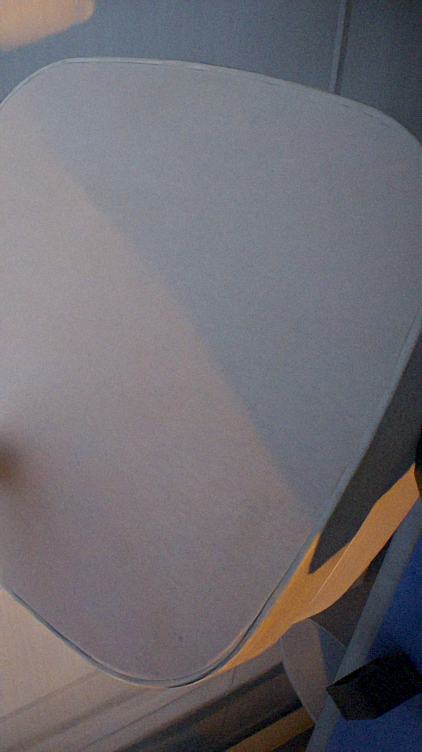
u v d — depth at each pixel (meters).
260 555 0.095
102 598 0.111
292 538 0.092
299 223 0.099
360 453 0.088
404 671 0.388
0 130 0.147
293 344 0.097
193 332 0.108
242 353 0.102
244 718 1.942
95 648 0.110
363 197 0.094
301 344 0.096
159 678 0.102
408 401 0.092
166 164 0.116
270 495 0.095
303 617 0.127
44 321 0.129
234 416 0.101
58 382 0.124
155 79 0.121
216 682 1.683
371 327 0.090
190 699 1.678
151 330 0.113
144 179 0.119
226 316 0.104
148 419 0.110
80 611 0.113
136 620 0.106
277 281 0.100
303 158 0.100
